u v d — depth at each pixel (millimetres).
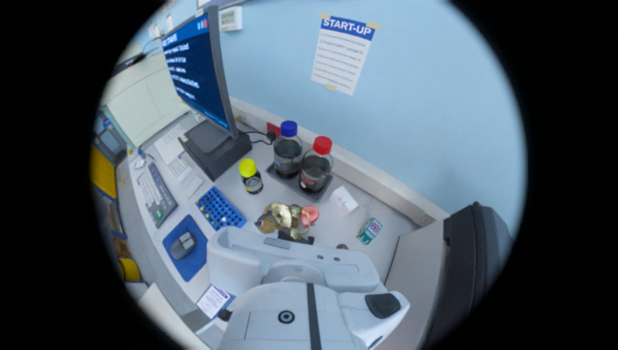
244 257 97
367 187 513
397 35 196
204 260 311
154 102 475
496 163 189
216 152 463
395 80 275
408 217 506
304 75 403
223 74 213
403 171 433
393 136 380
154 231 306
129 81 274
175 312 183
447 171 324
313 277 106
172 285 658
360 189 564
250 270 94
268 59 418
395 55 233
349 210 424
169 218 355
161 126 589
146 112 454
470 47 108
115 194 818
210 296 213
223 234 129
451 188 341
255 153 603
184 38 169
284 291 60
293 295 58
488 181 229
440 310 112
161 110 542
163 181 428
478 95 157
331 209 494
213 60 183
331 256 148
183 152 541
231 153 498
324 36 283
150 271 634
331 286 99
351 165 489
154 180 404
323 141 363
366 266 132
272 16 286
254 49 409
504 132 139
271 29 324
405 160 404
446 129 263
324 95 420
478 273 93
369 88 329
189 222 369
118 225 652
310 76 396
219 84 223
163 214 343
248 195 480
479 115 178
